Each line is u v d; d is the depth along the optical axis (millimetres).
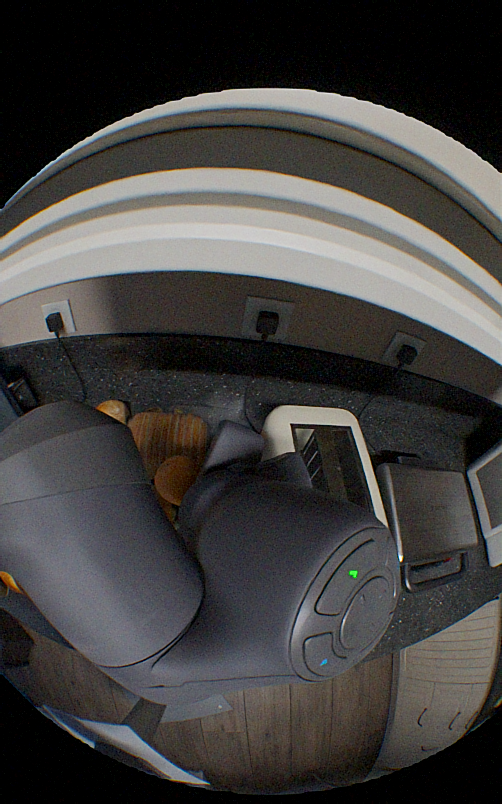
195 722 647
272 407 633
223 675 65
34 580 52
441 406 633
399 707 655
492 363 491
